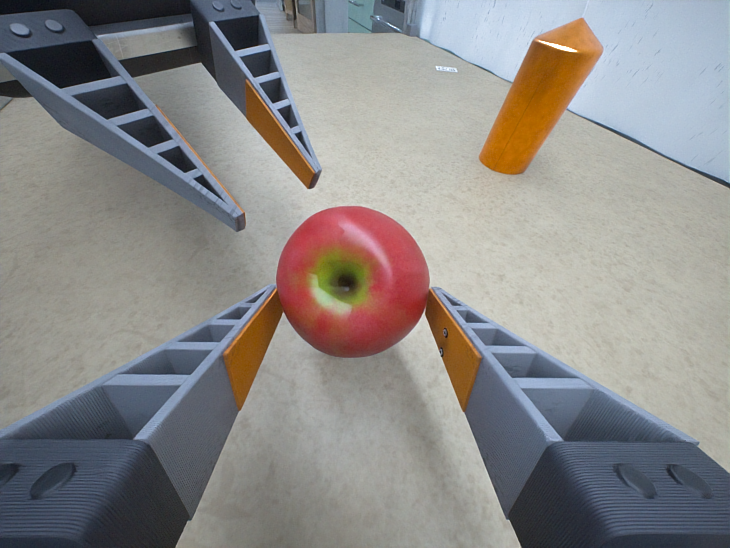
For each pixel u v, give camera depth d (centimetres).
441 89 53.8
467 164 35.3
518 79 28.1
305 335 9.4
